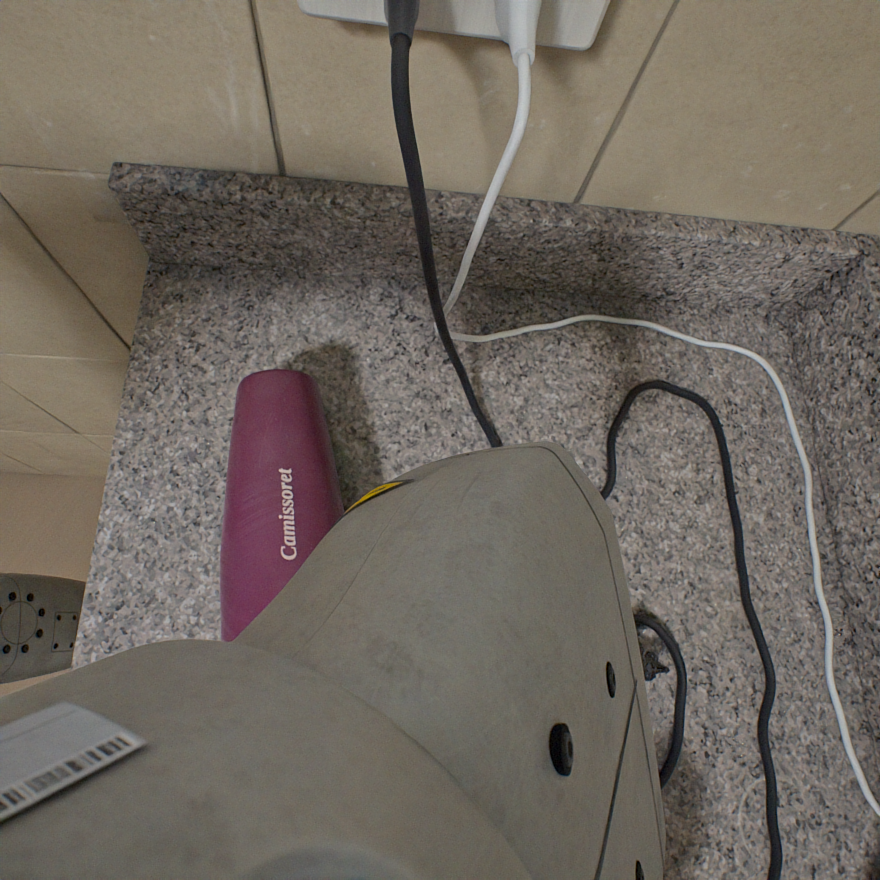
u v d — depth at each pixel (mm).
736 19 273
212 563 374
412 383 431
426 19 246
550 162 363
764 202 393
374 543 67
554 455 93
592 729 61
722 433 441
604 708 68
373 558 64
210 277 439
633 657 93
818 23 274
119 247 451
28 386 727
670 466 434
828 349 443
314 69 303
